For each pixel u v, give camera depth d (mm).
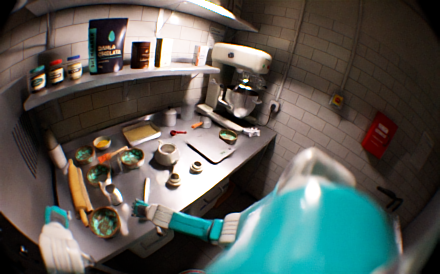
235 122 1290
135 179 613
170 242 1111
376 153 678
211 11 668
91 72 459
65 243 82
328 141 1006
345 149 917
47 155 451
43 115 399
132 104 867
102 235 352
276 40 1004
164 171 697
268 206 94
